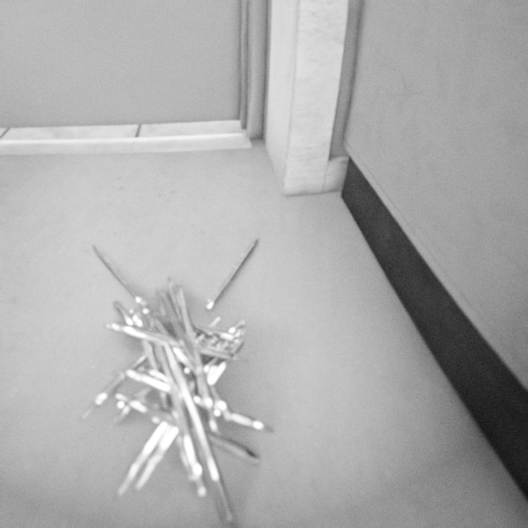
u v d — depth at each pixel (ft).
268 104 2.174
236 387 0.945
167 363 0.870
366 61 1.400
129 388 0.950
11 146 2.376
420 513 0.722
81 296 1.266
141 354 0.935
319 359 1.007
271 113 2.093
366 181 1.483
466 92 0.823
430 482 0.759
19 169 2.119
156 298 1.263
